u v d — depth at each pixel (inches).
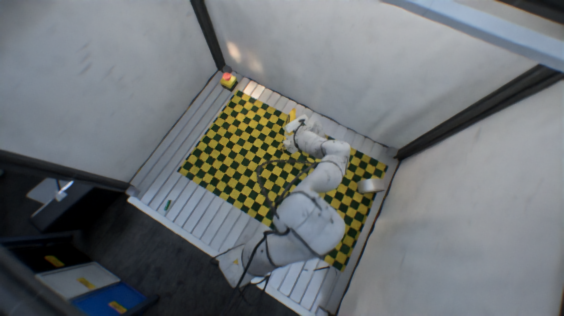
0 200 69.58
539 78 18.80
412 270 23.48
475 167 22.55
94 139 30.83
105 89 28.91
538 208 14.83
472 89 24.59
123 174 39.01
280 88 45.39
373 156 42.76
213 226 38.66
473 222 19.31
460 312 16.19
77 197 54.03
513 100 21.50
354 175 41.54
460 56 22.20
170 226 38.75
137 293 61.08
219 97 46.72
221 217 39.14
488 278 15.61
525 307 12.74
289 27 30.23
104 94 29.10
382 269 29.02
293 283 36.38
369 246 36.31
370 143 43.59
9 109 21.46
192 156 42.60
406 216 30.20
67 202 53.57
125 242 65.87
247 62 43.39
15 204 69.21
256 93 47.06
